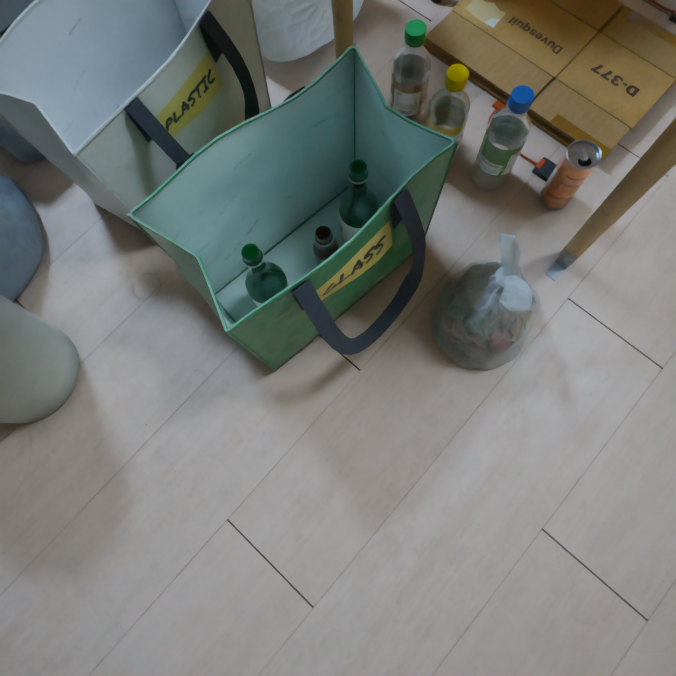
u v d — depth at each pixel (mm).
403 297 748
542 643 731
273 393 844
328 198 924
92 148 661
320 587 762
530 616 740
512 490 788
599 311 858
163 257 919
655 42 963
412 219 641
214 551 782
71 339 885
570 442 803
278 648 743
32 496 816
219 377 855
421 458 806
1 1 935
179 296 897
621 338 847
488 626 739
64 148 744
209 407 842
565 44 970
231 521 793
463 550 768
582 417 813
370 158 841
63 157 773
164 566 780
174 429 835
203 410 841
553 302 866
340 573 766
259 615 756
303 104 673
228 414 838
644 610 736
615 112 926
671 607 736
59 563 787
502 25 988
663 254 880
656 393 818
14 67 718
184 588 770
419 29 770
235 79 826
